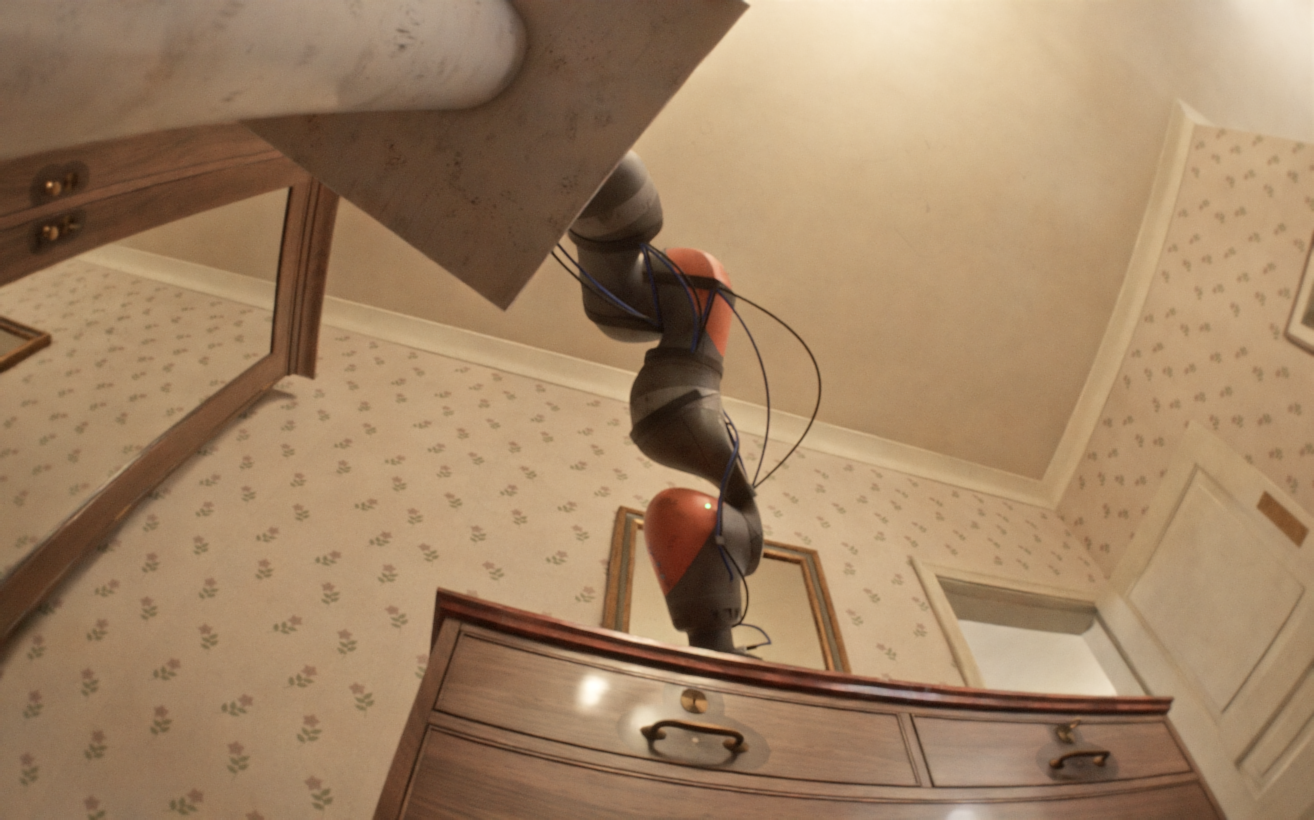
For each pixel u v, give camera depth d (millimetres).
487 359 2920
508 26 454
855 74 2516
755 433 2992
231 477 1721
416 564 1676
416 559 1693
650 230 1011
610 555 1953
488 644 756
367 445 2099
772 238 2780
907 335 2918
